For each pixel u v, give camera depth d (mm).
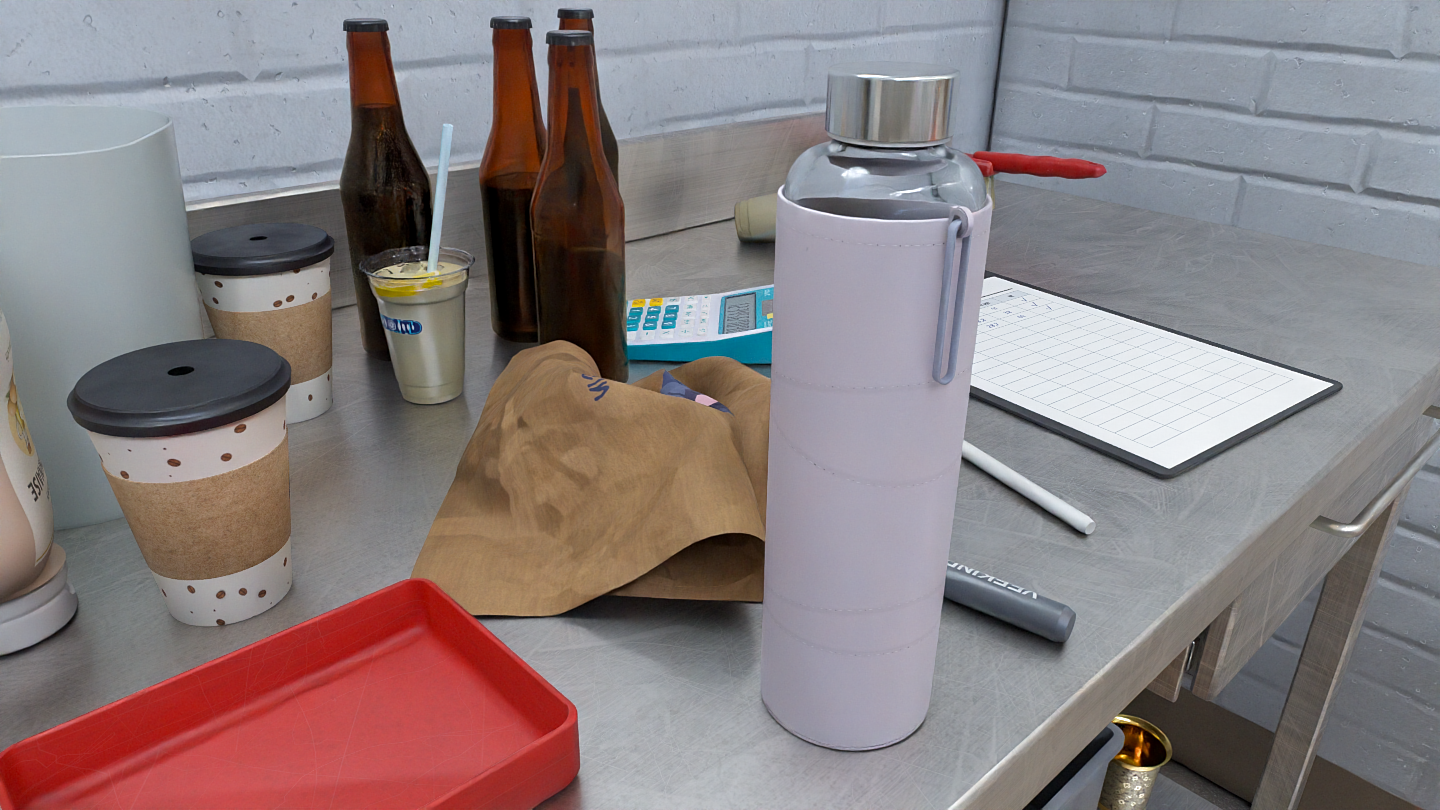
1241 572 530
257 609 450
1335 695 1127
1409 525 1245
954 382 327
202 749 374
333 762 369
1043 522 536
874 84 294
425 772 365
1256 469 594
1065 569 496
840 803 359
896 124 297
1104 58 1358
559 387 509
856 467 331
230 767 366
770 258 966
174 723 374
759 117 1182
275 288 581
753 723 395
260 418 415
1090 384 695
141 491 404
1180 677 695
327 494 549
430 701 399
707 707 403
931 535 350
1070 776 1217
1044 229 1080
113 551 496
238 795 354
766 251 987
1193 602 484
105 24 711
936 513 347
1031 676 423
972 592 456
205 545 421
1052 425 636
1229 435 627
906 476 333
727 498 453
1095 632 451
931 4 1334
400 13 852
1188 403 669
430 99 895
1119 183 1391
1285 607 765
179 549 420
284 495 446
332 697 400
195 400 395
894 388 318
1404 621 1281
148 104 745
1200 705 1527
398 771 366
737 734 390
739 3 1106
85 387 404
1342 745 1384
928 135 301
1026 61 1441
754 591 470
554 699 365
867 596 352
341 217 793
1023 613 443
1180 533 528
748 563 472
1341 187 1196
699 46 1086
